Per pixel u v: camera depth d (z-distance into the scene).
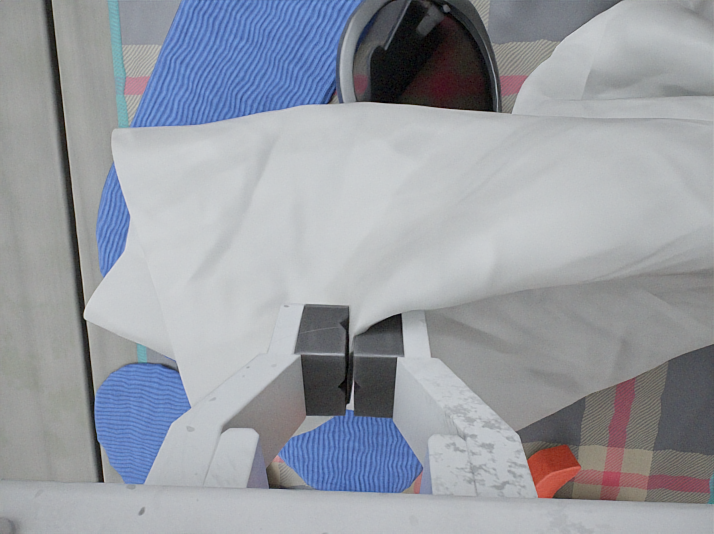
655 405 0.200
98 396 0.220
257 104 0.184
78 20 0.189
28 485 0.052
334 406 0.089
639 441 0.204
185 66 0.184
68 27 0.190
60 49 0.192
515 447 0.064
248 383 0.074
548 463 0.194
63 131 0.203
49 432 0.231
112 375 0.218
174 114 0.189
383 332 0.086
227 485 0.059
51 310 0.217
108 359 0.220
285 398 0.081
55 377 0.224
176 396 0.214
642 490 0.208
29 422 0.231
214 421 0.067
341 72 0.141
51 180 0.204
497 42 0.176
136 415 0.219
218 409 0.069
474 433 0.066
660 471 0.206
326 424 0.212
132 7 0.186
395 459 0.212
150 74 0.190
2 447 0.235
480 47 0.161
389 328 0.087
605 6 0.171
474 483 0.059
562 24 0.173
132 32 0.188
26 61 0.195
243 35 0.181
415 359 0.080
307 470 0.216
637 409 0.201
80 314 0.218
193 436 0.065
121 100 0.193
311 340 0.084
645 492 0.208
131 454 0.225
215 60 0.183
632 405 0.201
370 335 0.086
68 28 0.190
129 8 0.186
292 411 0.085
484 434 0.066
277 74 0.182
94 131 0.198
